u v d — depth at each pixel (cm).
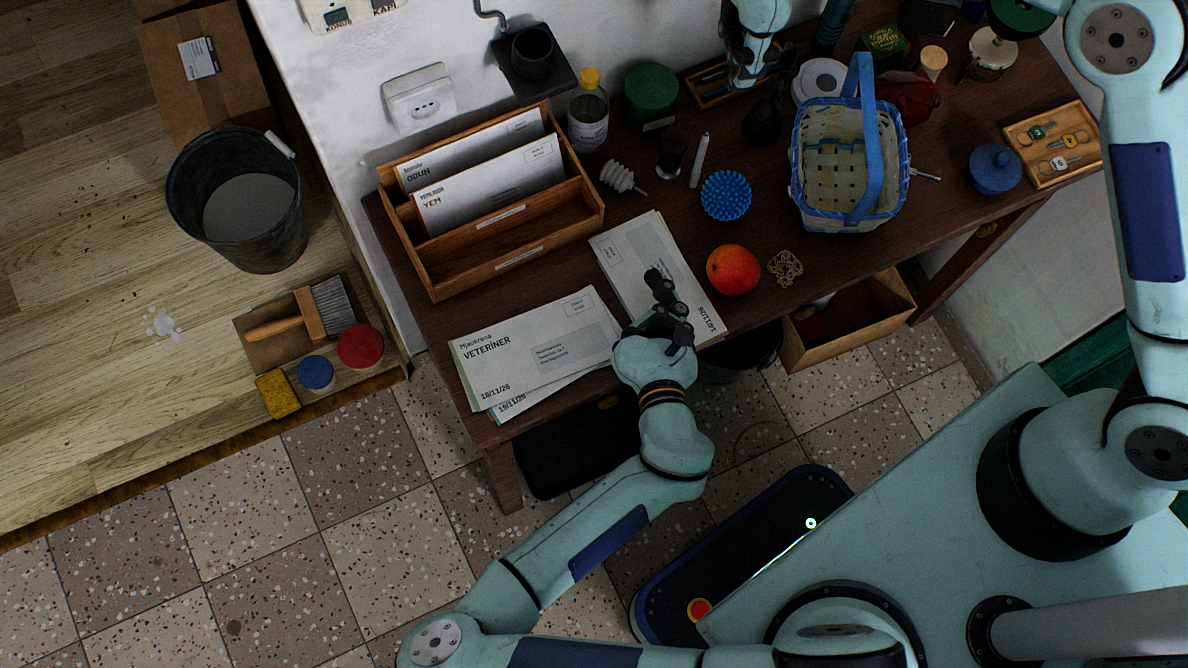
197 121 217.2
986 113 156.6
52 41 242.9
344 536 210.7
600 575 210.9
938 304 219.8
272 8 105.5
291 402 215.2
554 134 139.3
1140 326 92.0
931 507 113.4
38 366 218.4
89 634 202.3
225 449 214.7
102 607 204.0
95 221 229.4
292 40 111.3
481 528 212.6
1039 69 159.6
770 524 189.7
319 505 212.4
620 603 209.4
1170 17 75.4
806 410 224.2
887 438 223.2
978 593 110.7
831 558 111.1
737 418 222.8
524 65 123.7
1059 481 104.9
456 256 144.0
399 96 124.9
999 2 144.9
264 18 106.3
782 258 146.7
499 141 141.4
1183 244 85.3
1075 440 103.8
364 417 218.6
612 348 130.2
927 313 223.9
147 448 214.2
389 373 221.6
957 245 211.9
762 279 146.2
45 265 225.5
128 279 225.5
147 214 230.5
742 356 226.8
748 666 89.4
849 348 226.0
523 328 141.0
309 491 213.2
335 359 222.3
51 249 226.8
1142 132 81.8
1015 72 159.2
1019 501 108.6
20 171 232.2
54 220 228.9
